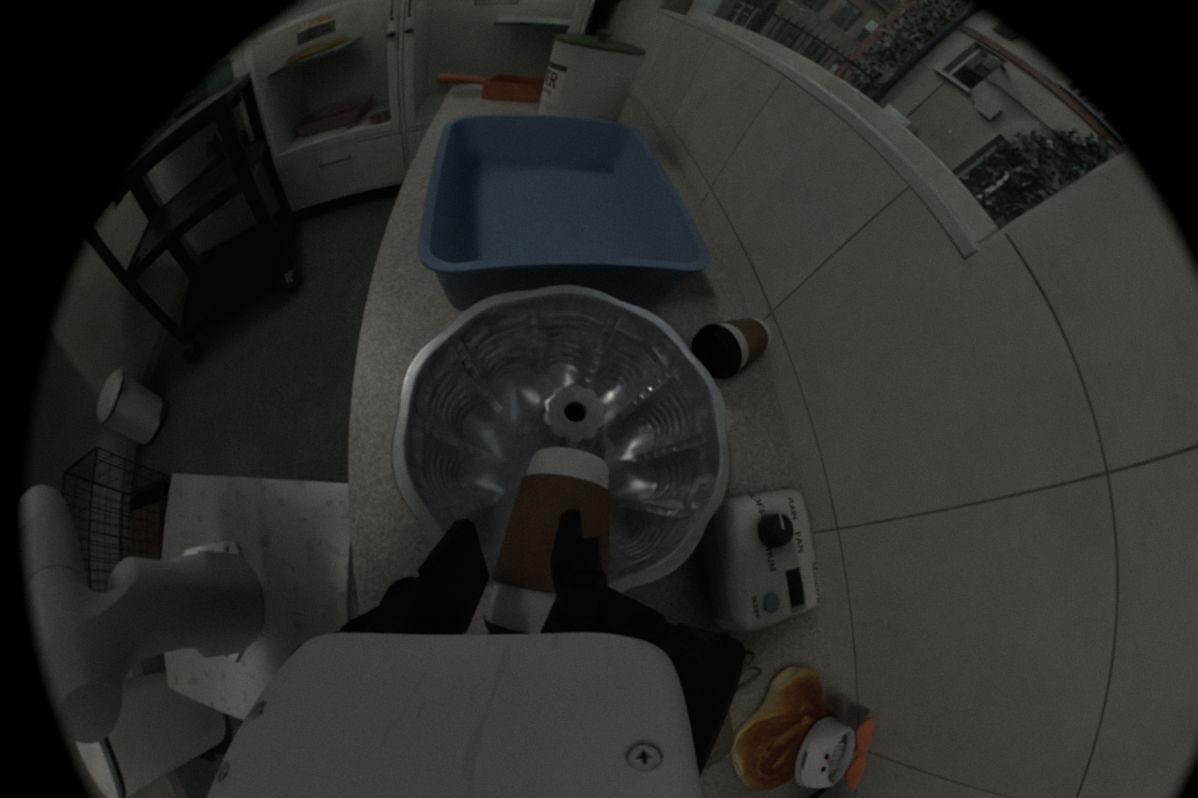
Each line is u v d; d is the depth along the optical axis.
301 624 0.343
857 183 0.225
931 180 0.189
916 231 0.196
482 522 0.268
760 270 0.409
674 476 0.315
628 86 0.353
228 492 0.320
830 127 0.211
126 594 0.087
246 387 0.836
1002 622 0.192
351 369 1.011
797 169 0.284
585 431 0.228
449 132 0.260
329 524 0.380
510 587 0.158
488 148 0.339
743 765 0.307
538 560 0.158
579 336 0.298
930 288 0.209
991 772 0.169
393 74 0.443
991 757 0.175
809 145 0.249
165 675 0.407
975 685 0.210
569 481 0.170
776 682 0.353
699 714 0.065
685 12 0.291
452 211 0.321
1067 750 0.099
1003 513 0.192
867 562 0.342
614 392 0.340
